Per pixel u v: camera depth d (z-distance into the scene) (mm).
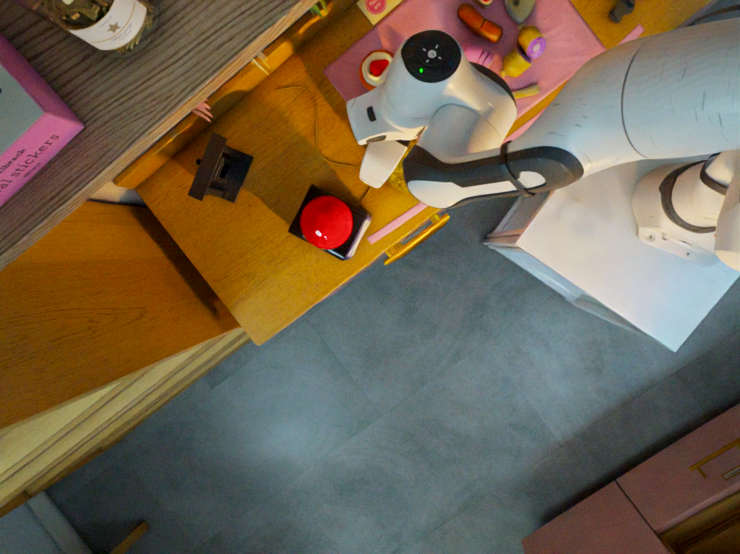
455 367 1941
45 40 507
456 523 1990
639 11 948
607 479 1916
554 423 1920
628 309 1084
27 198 522
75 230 897
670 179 936
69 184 517
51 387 637
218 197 1057
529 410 1925
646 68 453
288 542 2068
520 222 1727
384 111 753
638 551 1478
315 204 930
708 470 1576
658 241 1058
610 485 1808
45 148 497
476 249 1897
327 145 1026
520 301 1896
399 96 679
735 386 1844
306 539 2059
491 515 1973
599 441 1908
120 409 1226
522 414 1929
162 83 499
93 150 511
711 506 1483
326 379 1997
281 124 1032
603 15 954
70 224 897
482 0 952
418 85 638
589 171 544
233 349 1901
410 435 1980
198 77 494
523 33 936
